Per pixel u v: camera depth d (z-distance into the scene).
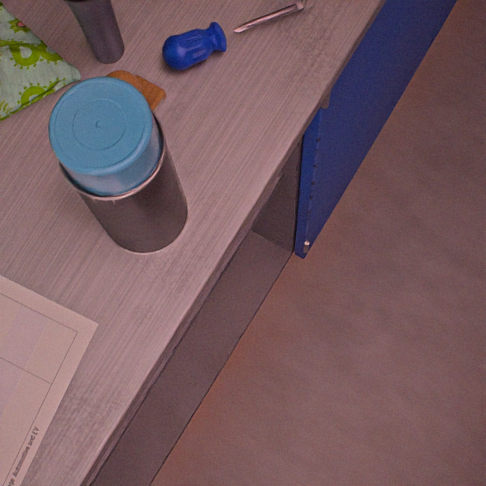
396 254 1.704
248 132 0.744
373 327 1.677
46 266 0.727
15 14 0.778
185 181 0.737
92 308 0.718
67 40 0.770
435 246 1.704
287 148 0.740
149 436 1.545
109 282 0.722
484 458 1.614
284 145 0.740
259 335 1.683
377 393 1.650
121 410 0.700
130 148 0.537
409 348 1.665
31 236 0.733
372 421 1.639
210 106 0.751
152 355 0.708
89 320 0.715
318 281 1.700
